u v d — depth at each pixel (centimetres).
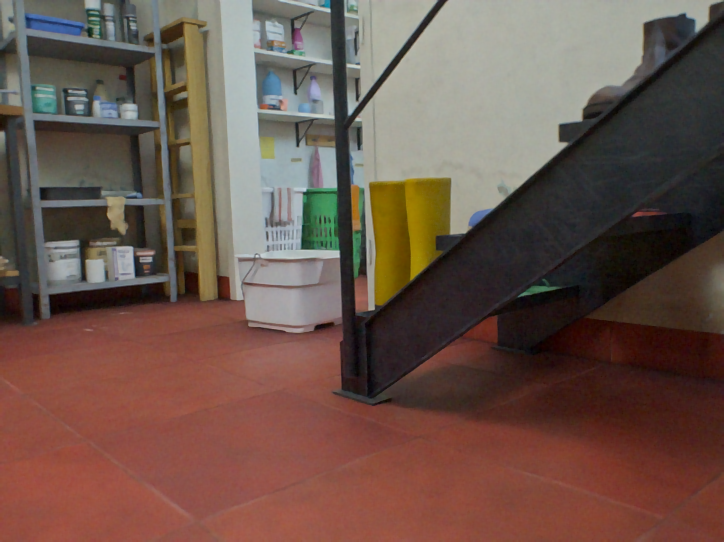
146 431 126.3
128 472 106.8
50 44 275.1
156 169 328.1
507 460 106.0
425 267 133.5
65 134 306.5
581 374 156.9
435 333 126.4
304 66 383.4
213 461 109.9
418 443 115.0
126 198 318.6
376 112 223.9
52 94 274.0
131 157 328.4
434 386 150.5
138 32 327.5
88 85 312.4
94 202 281.7
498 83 185.0
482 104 189.9
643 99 91.8
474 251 117.2
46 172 301.8
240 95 301.5
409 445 114.2
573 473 100.1
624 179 95.0
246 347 200.5
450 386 150.1
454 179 200.5
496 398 139.7
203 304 296.9
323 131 410.6
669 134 89.6
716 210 140.0
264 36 377.6
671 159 89.7
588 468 101.8
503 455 108.2
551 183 104.1
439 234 133.9
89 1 283.0
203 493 97.6
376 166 226.4
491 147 188.9
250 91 305.0
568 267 168.2
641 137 92.5
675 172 89.5
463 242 119.0
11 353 203.6
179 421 131.6
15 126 247.4
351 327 140.8
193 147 298.9
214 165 311.8
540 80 174.8
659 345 157.2
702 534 80.9
